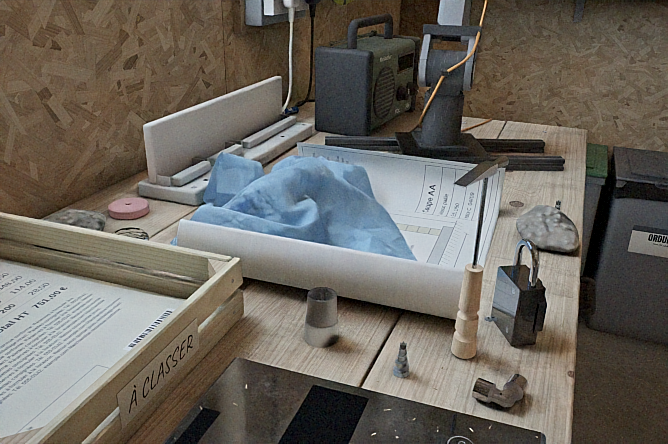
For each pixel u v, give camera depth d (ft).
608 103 6.500
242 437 1.363
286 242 1.913
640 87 6.330
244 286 2.060
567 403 1.548
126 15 2.832
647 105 6.369
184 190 2.662
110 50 2.774
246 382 1.537
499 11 6.556
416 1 6.836
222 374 1.563
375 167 2.833
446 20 3.116
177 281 1.903
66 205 2.683
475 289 1.616
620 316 6.068
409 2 6.868
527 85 6.735
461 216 2.633
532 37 6.532
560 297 2.028
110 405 1.311
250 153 3.155
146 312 1.810
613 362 5.746
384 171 2.824
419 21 6.906
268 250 1.927
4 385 1.502
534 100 6.767
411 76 4.174
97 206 2.658
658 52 6.152
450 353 1.731
